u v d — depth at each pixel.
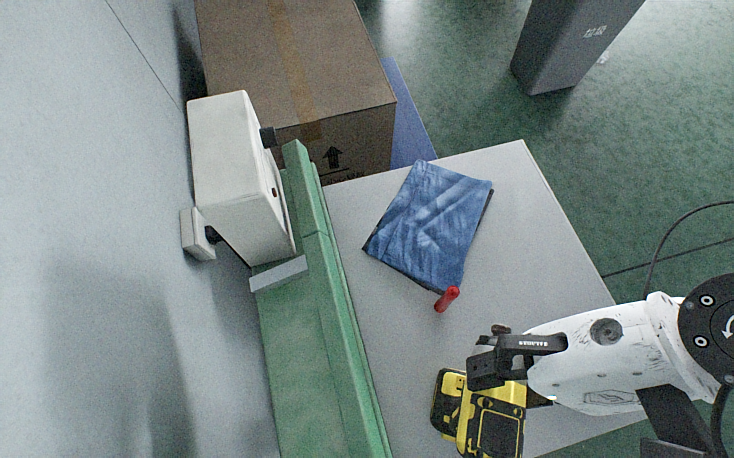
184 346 0.603
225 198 0.357
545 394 0.284
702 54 1.814
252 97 0.892
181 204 0.747
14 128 0.362
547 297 0.556
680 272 1.340
